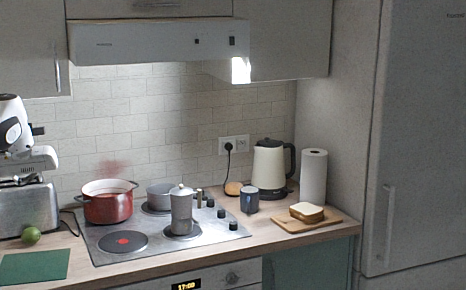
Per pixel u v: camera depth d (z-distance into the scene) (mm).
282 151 2389
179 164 2459
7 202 1982
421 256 2304
